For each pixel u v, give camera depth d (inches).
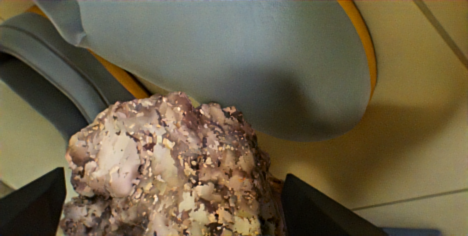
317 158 12.07
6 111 17.68
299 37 7.04
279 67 7.23
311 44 7.13
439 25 7.58
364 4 7.94
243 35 6.96
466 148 9.34
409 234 12.18
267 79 7.41
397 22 7.90
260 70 7.31
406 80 8.75
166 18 6.86
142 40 7.18
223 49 7.14
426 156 10.07
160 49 7.34
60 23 8.03
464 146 9.33
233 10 6.81
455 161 9.77
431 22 7.60
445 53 7.92
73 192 18.24
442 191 10.70
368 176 11.61
